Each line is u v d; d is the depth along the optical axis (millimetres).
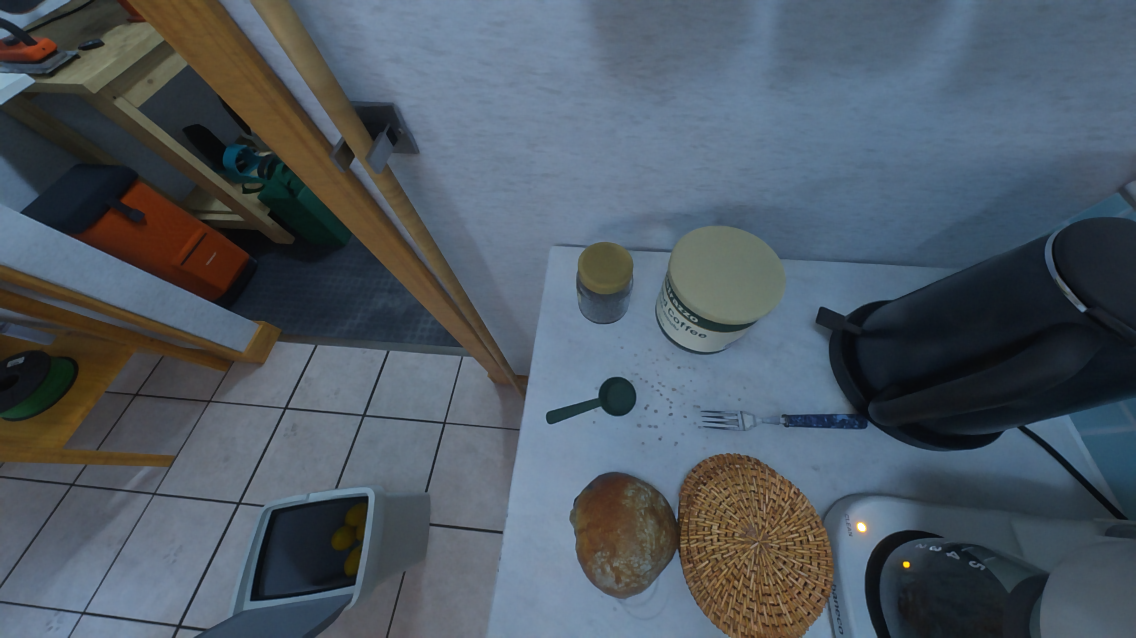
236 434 1273
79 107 1297
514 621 318
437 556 1081
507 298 715
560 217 477
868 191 392
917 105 304
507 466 1200
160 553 1102
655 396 414
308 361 1405
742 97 311
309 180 431
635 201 438
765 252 372
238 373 1387
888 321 369
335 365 1393
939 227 431
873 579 296
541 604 324
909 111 309
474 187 441
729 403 408
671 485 368
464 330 855
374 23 285
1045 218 404
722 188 407
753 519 320
